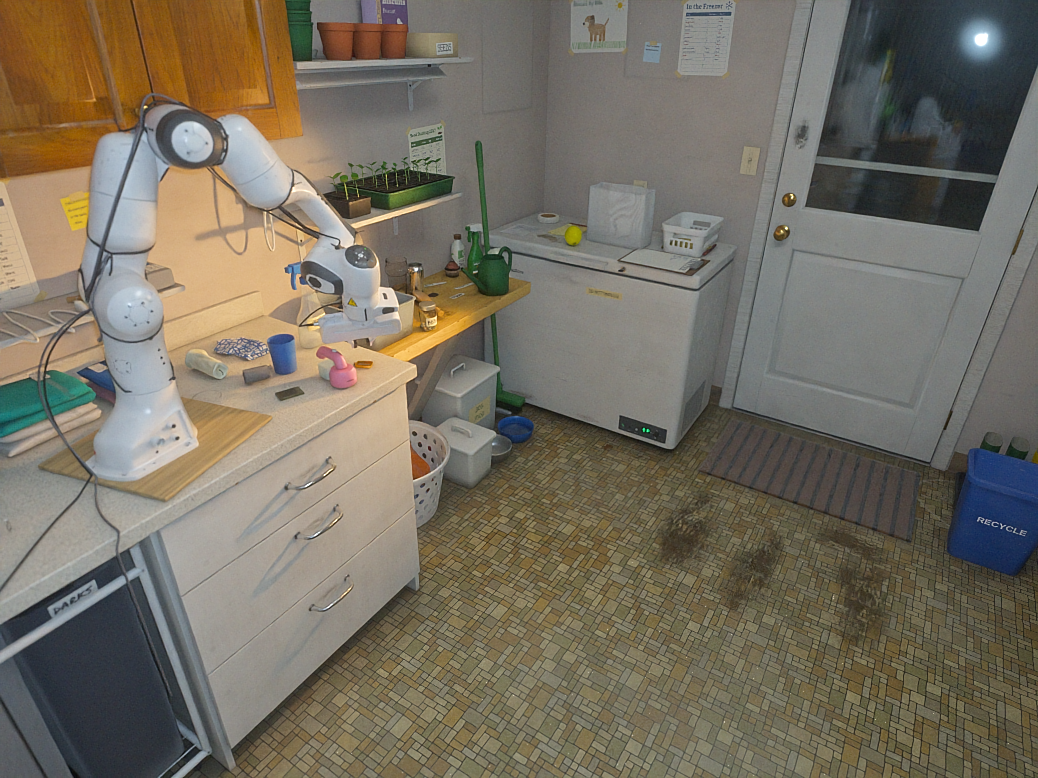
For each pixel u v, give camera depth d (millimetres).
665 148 2969
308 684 1877
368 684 1882
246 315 2008
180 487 1277
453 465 2673
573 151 3212
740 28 2617
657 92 2888
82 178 1539
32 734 1229
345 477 1697
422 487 2564
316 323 1572
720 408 3319
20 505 1231
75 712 1296
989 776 1678
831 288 2838
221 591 1441
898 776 1675
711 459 2903
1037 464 2302
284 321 2171
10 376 1510
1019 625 2119
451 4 2434
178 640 1441
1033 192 2336
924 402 2820
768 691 1888
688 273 2534
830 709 1841
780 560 2364
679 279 2558
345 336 1624
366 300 1511
